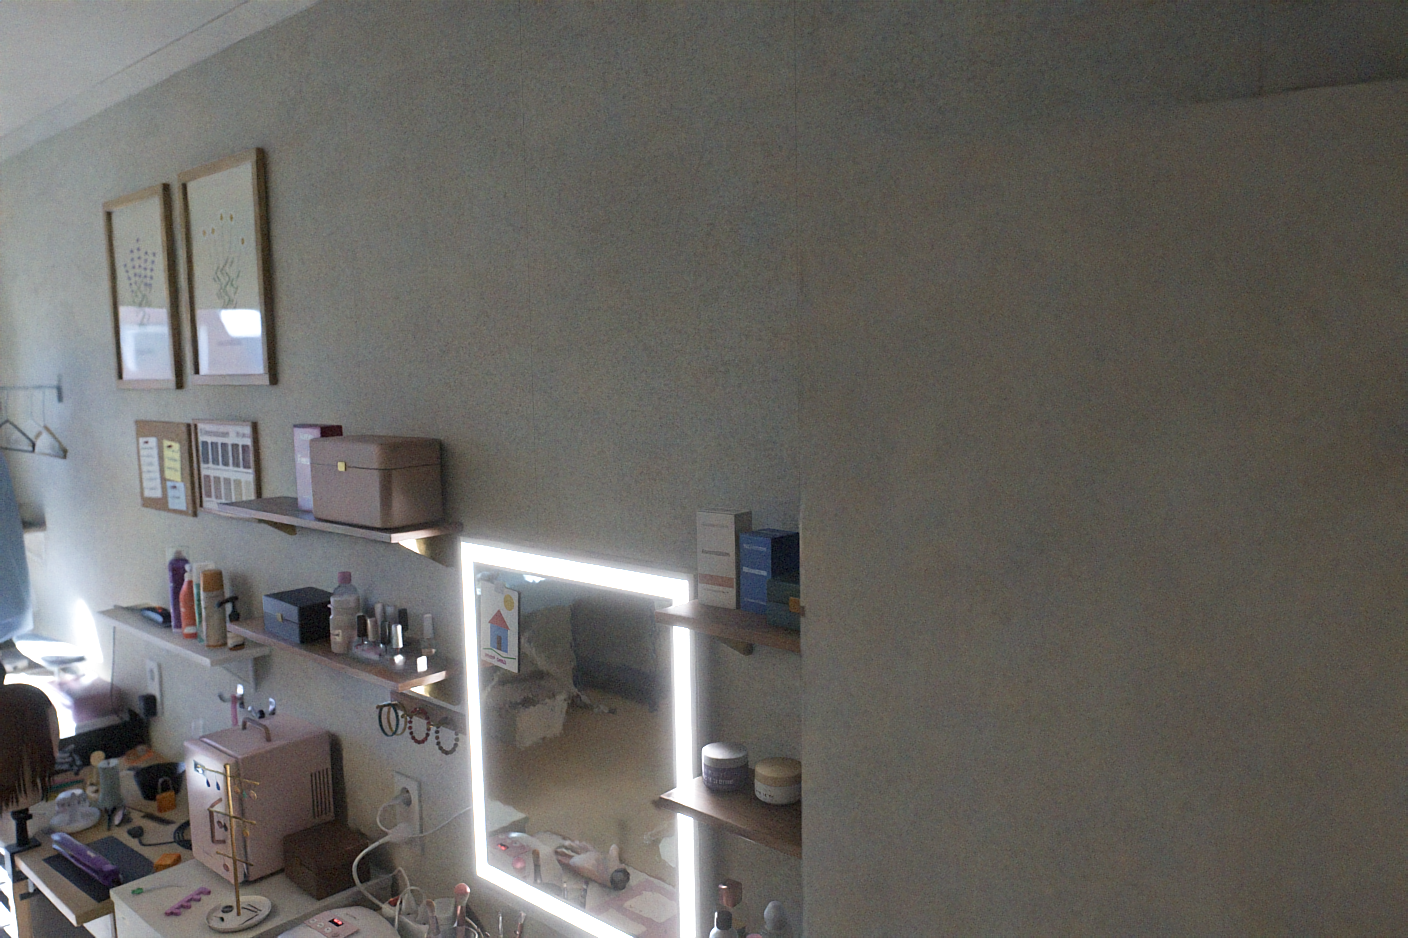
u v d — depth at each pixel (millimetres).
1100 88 1030
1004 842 970
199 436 2504
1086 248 871
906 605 1008
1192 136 813
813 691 1085
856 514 1032
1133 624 878
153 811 2486
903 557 1005
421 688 1813
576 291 1569
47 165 3066
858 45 1207
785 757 1357
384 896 2074
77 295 2994
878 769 1046
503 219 1668
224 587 2505
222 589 2340
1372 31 874
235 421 2348
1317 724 800
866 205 992
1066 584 910
